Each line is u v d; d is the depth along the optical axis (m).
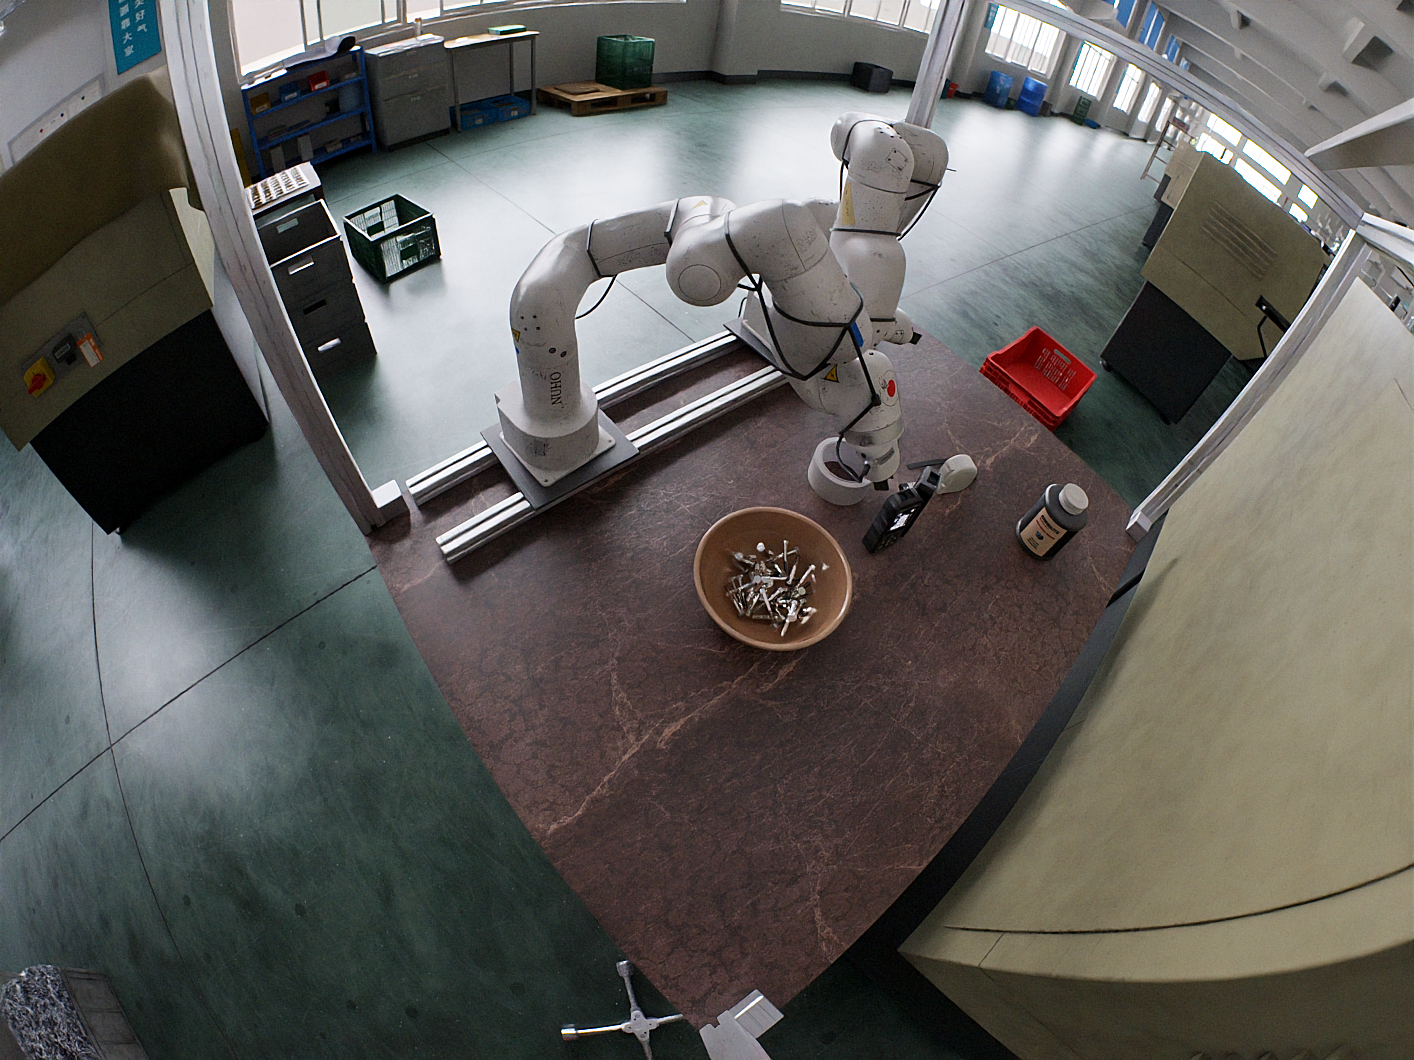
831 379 0.647
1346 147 0.174
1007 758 0.643
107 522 1.264
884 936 0.762
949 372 1.099
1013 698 0.695
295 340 0.462
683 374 0.981
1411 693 0.143
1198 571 0.728
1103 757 0.587
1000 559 0.832
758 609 0.708
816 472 0.841
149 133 0.668
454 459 0.778
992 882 0.562
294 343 0.462
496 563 0.725
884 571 0.794
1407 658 0.163
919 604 0.768
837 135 0.620
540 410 0.707
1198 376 2.202
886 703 0.677
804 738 0.642
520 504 0.748
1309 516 0.434
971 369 1.120
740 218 0.492
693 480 0.846
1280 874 0.177
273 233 1.660
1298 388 0.670
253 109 2.421
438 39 2.932
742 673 0.682
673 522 0.799
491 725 0.602
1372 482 0.308
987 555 0.834
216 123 0.254
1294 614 0.367
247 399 1.543
